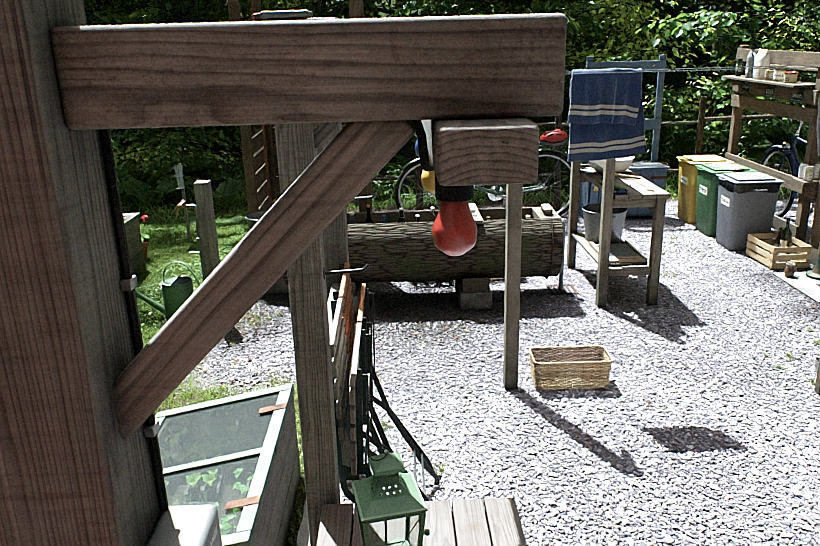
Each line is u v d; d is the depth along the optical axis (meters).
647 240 6.446
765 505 2.885
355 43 0.426
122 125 0.438
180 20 10.732
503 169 0.424
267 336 4.624
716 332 4.506
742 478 3.051
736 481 3.026
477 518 1.981
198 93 0.433
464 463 3.204
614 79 3.443
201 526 0.563
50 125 0.421
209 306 0.481
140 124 0.438
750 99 6.596
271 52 0.426
